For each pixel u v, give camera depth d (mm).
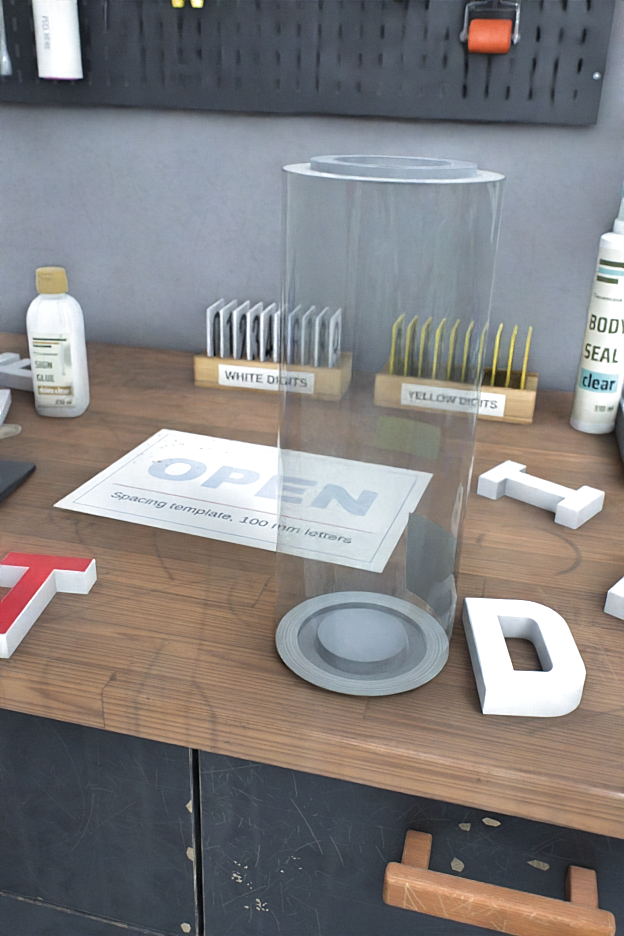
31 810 603
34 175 1149
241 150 1068
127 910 620
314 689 521
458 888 478
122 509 733
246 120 1052
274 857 561
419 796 510
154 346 1205
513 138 986
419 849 507
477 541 702
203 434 900
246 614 593
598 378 917
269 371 1013
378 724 494
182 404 984
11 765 589
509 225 1024
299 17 977
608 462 866
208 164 1085
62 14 996
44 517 716
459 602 616
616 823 457
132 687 517
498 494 776
